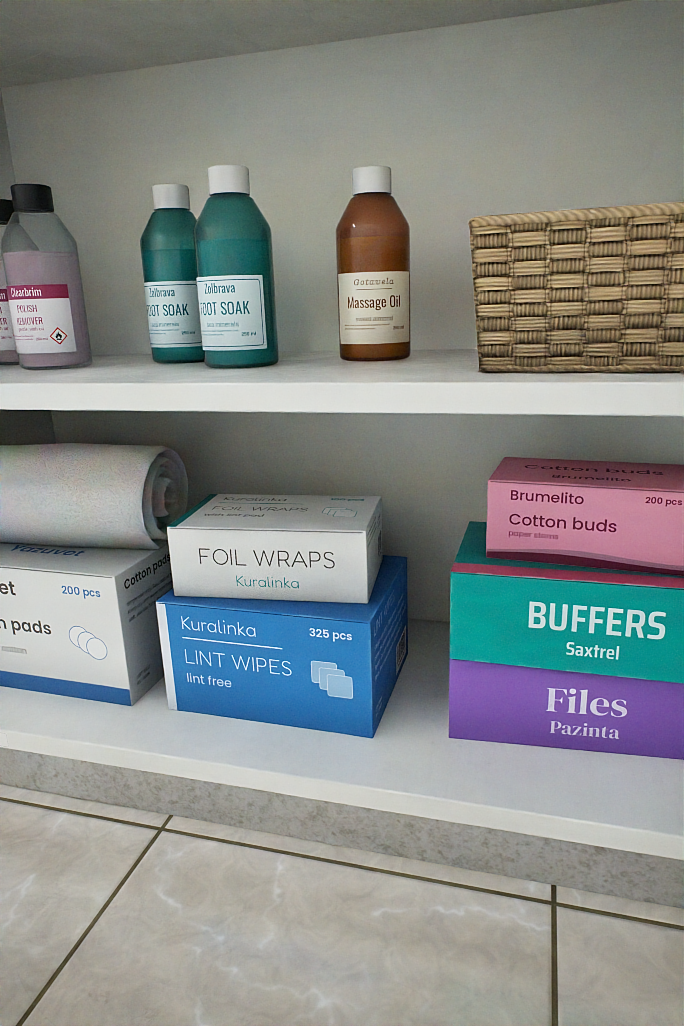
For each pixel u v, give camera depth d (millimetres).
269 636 539
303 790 502
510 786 483
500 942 456
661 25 540
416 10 545
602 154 575
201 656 563
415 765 508
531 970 437
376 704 544
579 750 518
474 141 598
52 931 476
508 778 491
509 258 405
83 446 614
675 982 426
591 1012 410
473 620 501
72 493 585
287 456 729
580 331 408
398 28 579
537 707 515
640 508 468
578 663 488
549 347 415
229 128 650
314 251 661
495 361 428
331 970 441
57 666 607
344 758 518
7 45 587
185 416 747
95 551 620
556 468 525
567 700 508
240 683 560
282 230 663
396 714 571
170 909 490
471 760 511
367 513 567
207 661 563
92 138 688
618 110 563
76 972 445
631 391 367
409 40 589
